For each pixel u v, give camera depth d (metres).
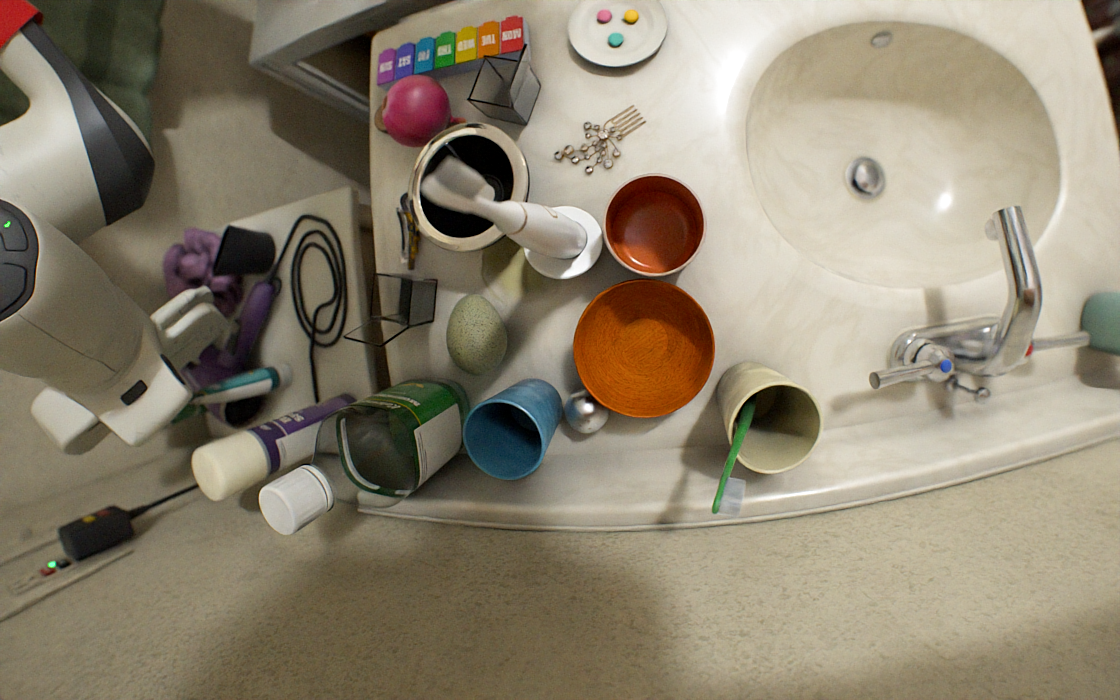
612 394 0.354
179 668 0.133
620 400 0.351
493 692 0.152
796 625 0.171
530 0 0.394
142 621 0.158
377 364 0.510
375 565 0.260
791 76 0.413
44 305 0.121
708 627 0.184
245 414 0.469
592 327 0.362
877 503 0.260
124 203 0.200
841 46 0.379
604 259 0.388
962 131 0.410
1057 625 0.108
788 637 0.164
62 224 0.161
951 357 0.282
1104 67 0.787
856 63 0.407
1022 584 0.139
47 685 0.097
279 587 0.220
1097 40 0.475
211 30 0.566
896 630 0.146
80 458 0.332
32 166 0.137
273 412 0.497
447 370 0.420
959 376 0.328
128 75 0.375
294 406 0.488
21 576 0.157
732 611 0.193
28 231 0.114
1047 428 0.242
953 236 0.420
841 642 0.151
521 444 0.370
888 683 0.119
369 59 1.106
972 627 0.129
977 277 0.332
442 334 0.419
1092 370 0.292
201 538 0.265
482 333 0.355
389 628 0.195
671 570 0.241
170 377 0.228
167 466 0.416
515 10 0.397
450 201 0.142
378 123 0.416
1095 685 0.077
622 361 0.377
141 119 0.405
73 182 0.160
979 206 0.405
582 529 0.301
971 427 0.291
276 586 0.220
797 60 0.388
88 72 0.323
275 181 0.761
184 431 0.500
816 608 0.179
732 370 0.355
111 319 0.176
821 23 0.344
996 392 0.319
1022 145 0.344
